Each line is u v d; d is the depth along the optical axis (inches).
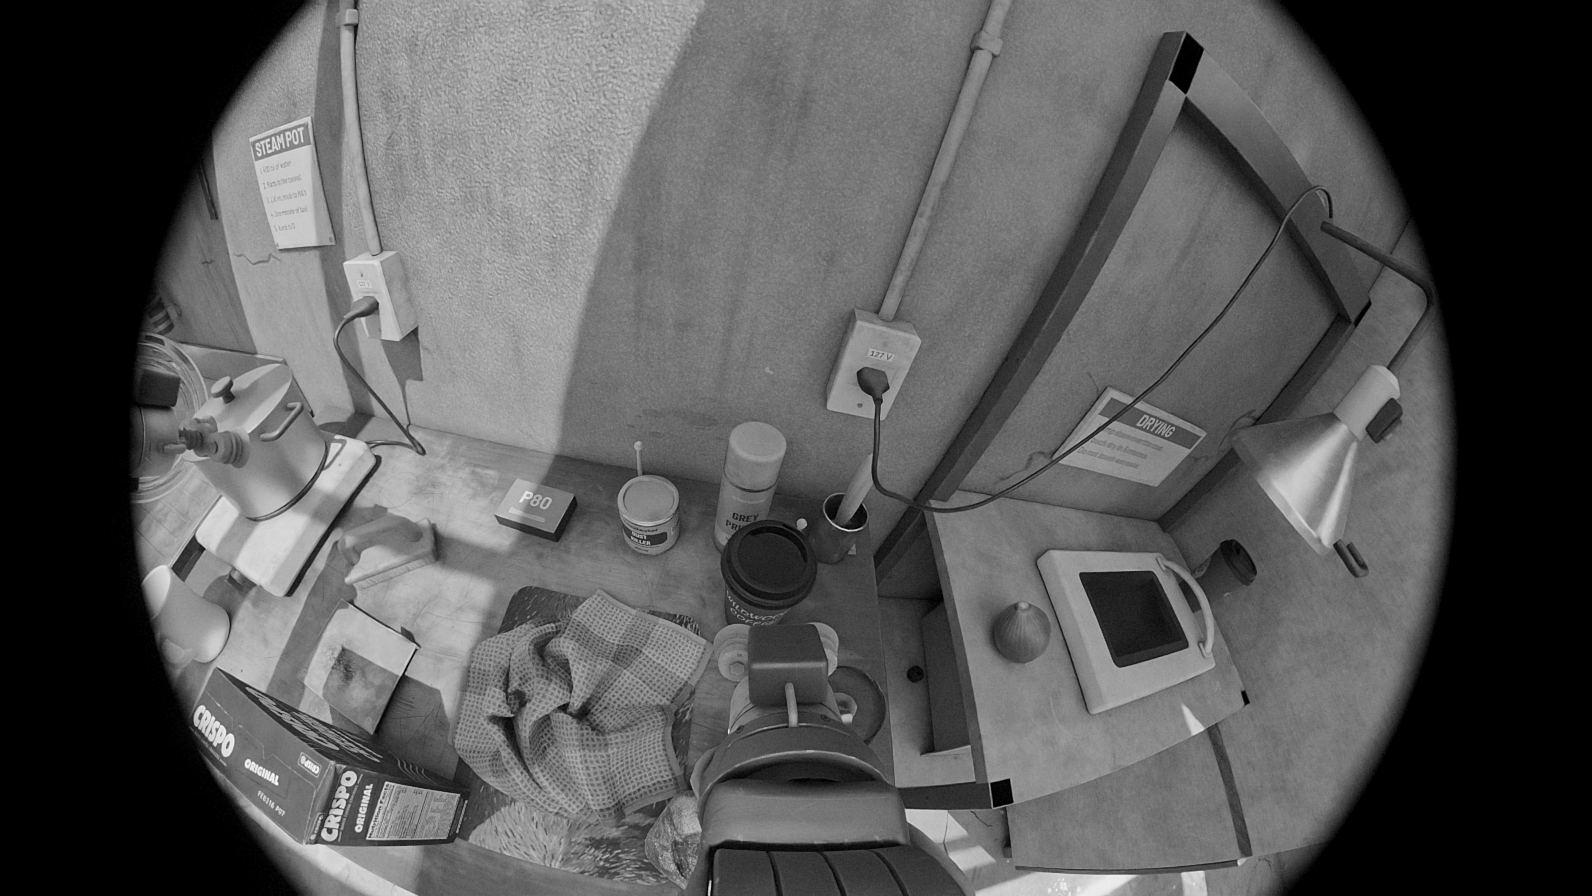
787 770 4.07
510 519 17.92
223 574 8.98
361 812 4.49
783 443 16.67
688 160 12.13
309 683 8.77
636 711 13.36
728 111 10.93
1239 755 14.71
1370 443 10.74
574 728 11.52
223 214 7.76
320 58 5.38
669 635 16.94
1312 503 8.38
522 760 10.60
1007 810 35.85
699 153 11.96
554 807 10.06
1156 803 19.45
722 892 2.10
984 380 18.76
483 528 18.00
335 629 10.95
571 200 12.80
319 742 4.65
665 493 19.40
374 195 10.80
